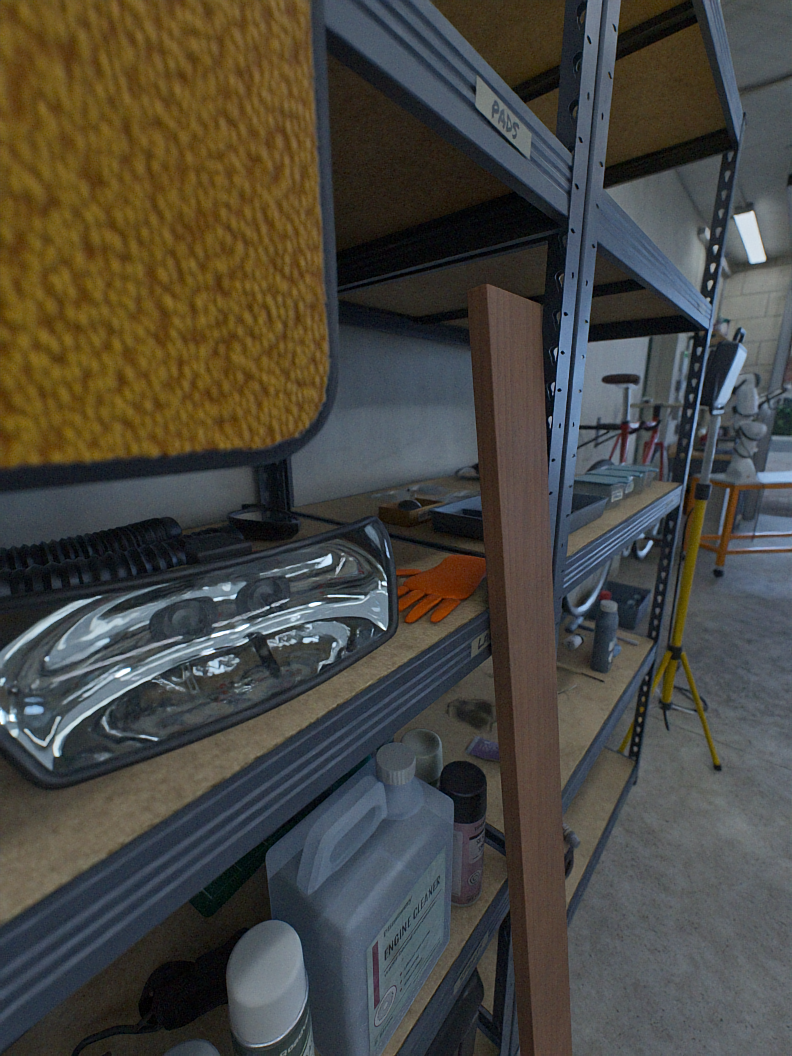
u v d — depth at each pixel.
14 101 0.140
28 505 0.645
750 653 2.229
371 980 0.439
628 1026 0.893
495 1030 0.825
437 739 0.682
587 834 1.218
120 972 0.563
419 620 0.447
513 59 0.808
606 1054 0.855
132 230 0.171
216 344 0.199
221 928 0.610
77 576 0.462
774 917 1.080
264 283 0.210
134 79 0.162
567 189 0.431
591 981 0.963
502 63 0.817
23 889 0.199
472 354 0.409
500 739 0.481
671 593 2.950
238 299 0.203
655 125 1.002
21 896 0.196
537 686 0.505
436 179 0.454
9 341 0.148
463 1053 0.717
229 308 0.201
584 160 0.443
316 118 0.215
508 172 0.355
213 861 0.251
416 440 1.281
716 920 1.075
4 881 0.202
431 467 1.357
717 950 1.016
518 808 0.485
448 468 1.425
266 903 0.640
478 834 0.605
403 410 1.218
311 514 0.906
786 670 2.083
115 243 0.167
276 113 0.201
